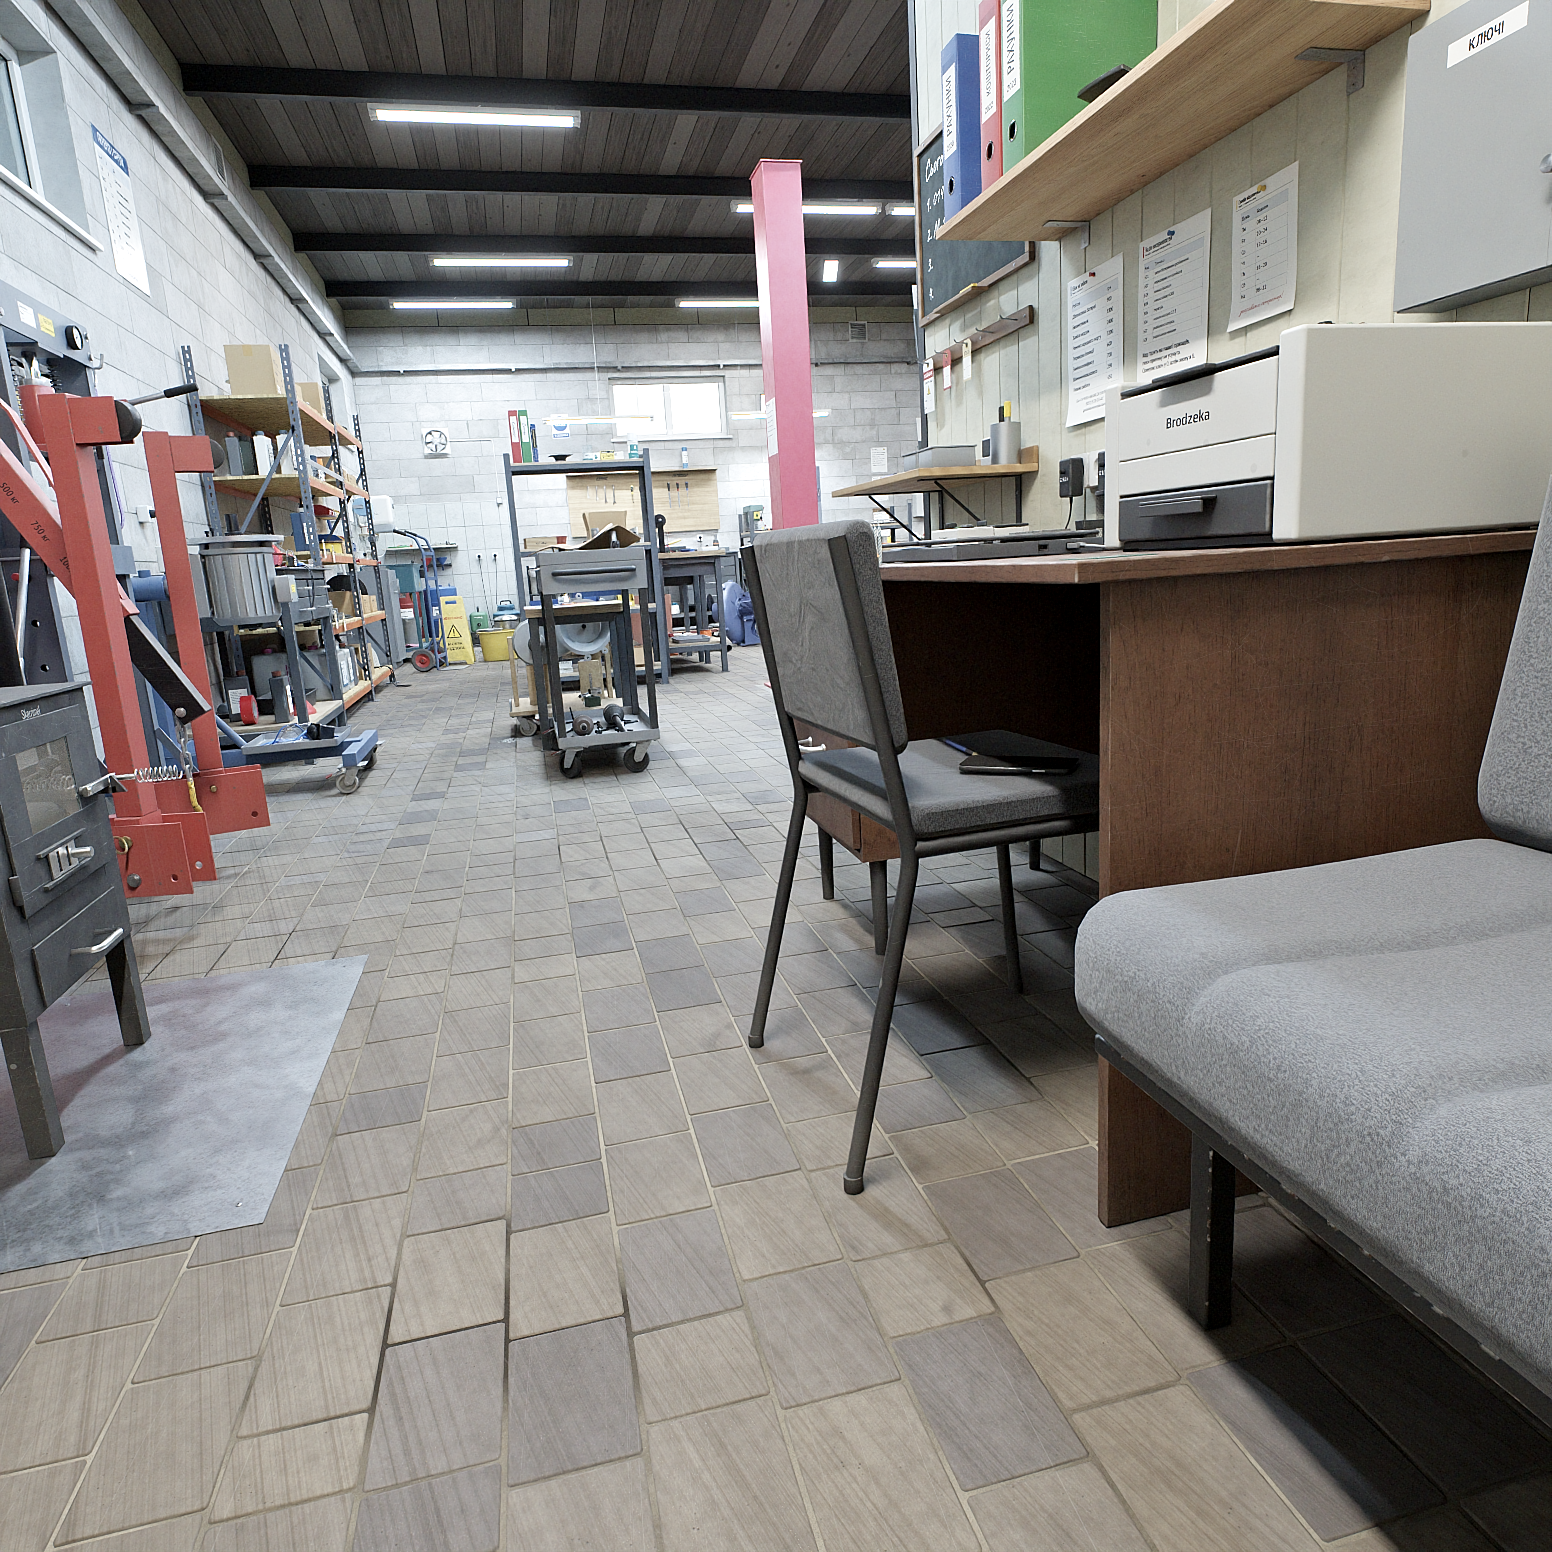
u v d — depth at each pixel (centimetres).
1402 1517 80.7
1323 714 110.5
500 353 1156.7
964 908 222.6
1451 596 111.7
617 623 447.7
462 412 1158.4
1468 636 113.3
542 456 1187.8
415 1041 174.5
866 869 253.8
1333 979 77.0
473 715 581.1
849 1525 82.8
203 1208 130.7
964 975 187.5
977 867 249.9
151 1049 177.5
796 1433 91.8
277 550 493.9
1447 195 122.3
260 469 540.5
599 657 511.2
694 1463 89.4
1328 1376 94.6
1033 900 224.5
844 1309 106.5
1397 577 109.6
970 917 216.4
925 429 299.0
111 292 433.2
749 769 383.2
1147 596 102.7
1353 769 112.9
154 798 232.4
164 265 509.3
